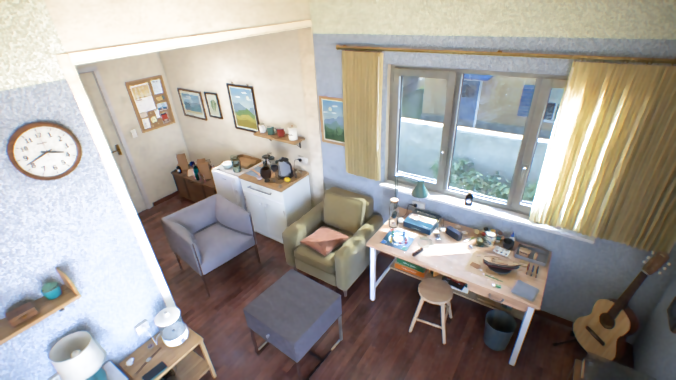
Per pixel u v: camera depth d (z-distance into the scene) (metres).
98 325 2.268
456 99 2.841
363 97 3.184
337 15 3.022
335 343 3.067
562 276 2.929
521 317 2.992
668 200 2.254
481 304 3.363
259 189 4.026
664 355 2.250
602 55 2.097
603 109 2.214
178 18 2.189
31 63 1.664
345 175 3.828
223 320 3.347
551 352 2.893
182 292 3.696
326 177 4.013
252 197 4.186
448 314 3.279
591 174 2.419
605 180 2.378
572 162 2.461
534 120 2.565
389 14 2.762
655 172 2.220
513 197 2.919
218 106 4.535
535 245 2.943
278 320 2.611
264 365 2.917
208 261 3.470
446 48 2.636
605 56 2.091
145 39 2.060
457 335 3.077
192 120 5.071
